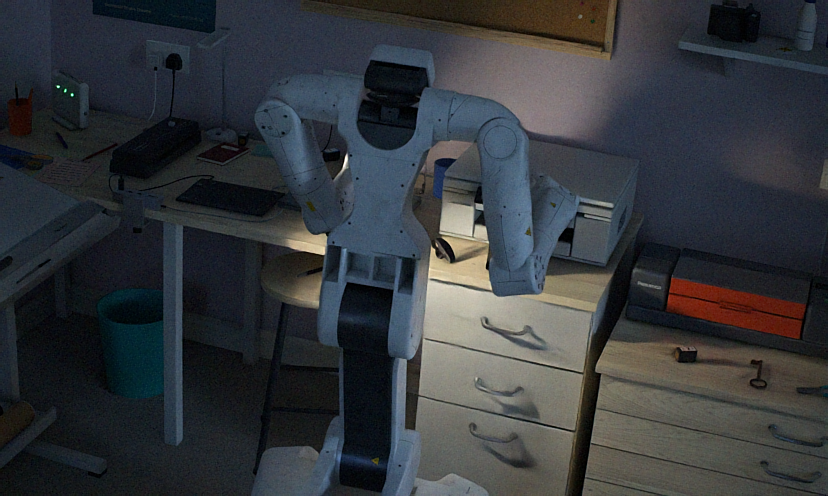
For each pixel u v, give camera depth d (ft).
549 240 9.490
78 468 12.642
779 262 12.603
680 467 11.070
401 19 12.784
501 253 9.005
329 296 9.521
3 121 13.757
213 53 13.717
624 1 12.193
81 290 15.312
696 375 10.875
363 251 9.460
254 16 13.423
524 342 11.446
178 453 13.012
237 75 13.720
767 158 12.285
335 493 10.448
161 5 13.692
